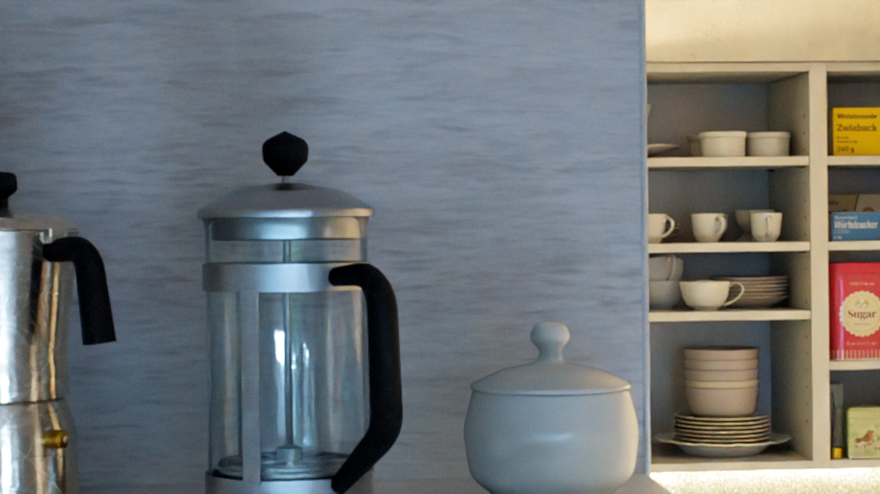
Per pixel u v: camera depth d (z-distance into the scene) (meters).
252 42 1.070
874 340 3.406
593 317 1.087
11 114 1.061
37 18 1.061
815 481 3.687
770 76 3.490
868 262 3.438
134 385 1.068
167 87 1.067
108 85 1.065
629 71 1.087
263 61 1.071
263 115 1.071
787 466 3.377
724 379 3.448
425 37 1.078
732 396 3.448
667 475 3.665
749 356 3.463
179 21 1.067
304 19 1.072
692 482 3.669
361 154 1.076
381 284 0.891
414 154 1.078
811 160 3.374
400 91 1.077
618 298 1.088
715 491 3.673
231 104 1.070
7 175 0.941
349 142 1.075
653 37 3.330
